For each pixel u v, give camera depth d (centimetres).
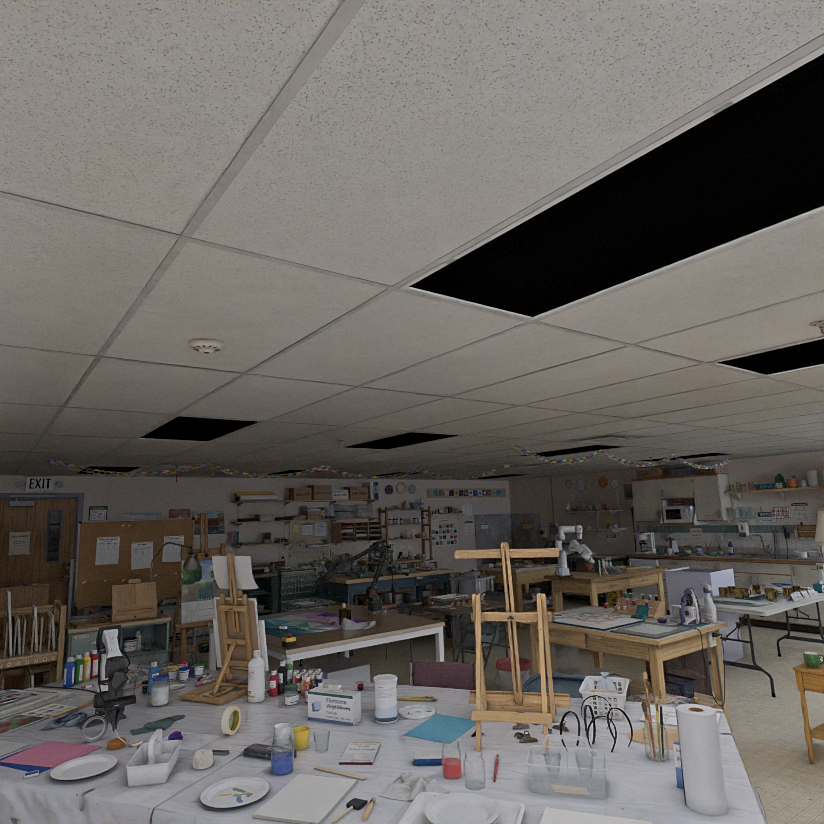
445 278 172.4
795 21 84.4
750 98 100.4
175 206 128.4
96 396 311.4
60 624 488.9
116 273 160.7
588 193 128.8
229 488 908.6
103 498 804.6
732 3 81.0
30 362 243.9
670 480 934.3
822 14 83.3
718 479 875.8
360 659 692.2
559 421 453.9
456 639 734.8
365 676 447.1
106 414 364.2
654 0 79.9
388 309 195.9
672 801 186.4
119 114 98.9
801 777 357.1
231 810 190.3
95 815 200.5
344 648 390.8
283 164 114.0
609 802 187.1
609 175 122.1
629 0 79.7
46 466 654.5
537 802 188.7
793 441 662.7
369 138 106.9
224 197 125.0
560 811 177.5
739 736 423.5
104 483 808.3
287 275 166.3
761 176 124.4
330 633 414.0
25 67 88.1
